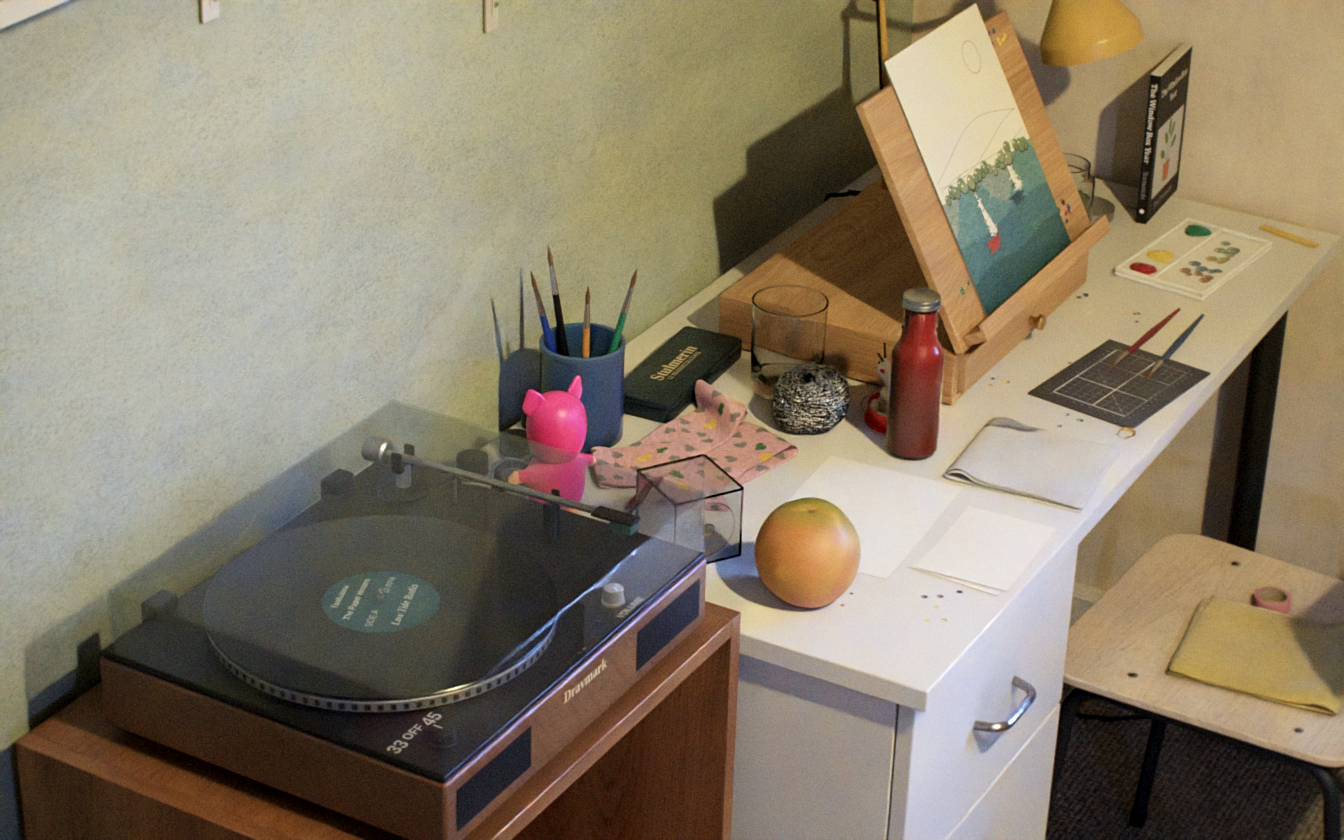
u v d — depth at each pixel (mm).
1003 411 3022
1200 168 3576
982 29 3169
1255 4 3449
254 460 2600
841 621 2625
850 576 2625
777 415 2960
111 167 2304
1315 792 3675
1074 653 3130
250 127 2463
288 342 2601
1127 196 3577
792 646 2584
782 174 3465
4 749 2368
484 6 2751
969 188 3068
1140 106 3585
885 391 2977
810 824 2665
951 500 2839
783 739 2641
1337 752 2959
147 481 2459
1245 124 3520
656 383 3009
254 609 2337
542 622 2331
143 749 2333
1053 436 2958
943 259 3001
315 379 2657
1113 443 2962
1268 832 3592
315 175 2571
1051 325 3221
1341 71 3425
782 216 3496
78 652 2429
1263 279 3355
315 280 2615
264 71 2460
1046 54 3319
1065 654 2924
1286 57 3456
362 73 2597
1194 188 3592
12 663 2350
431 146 2735
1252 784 3690
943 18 3681
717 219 3336
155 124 2342
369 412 2757
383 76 2629
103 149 2289
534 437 2719
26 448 2297
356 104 2601
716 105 3258
